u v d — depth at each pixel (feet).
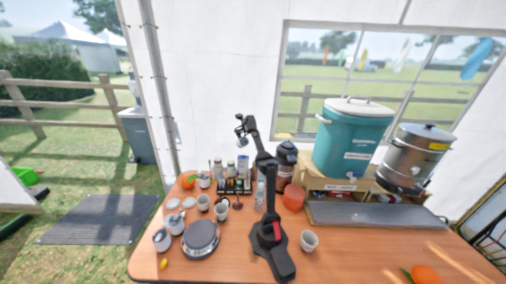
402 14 2.983
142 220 5.571
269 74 3.512
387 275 2.394
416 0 2.906
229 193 3.633
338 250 2.683
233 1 2.950
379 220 3.156
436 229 3.055
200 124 4.087
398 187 3.165
